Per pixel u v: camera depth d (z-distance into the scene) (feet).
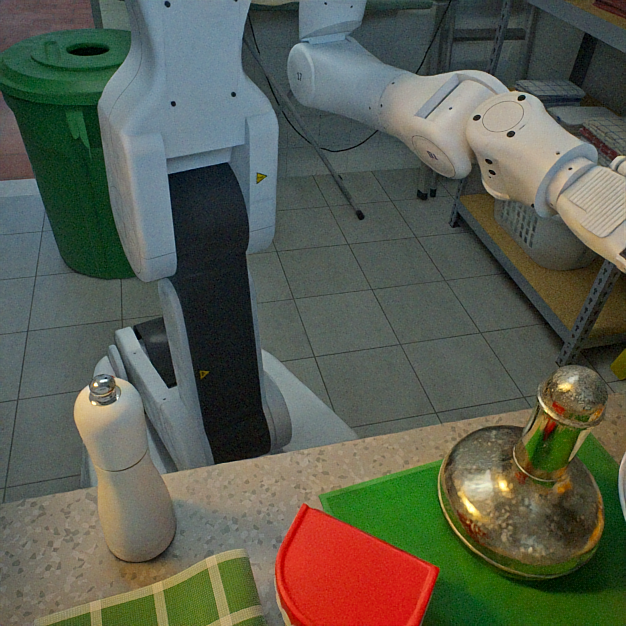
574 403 1.319
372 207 8.699
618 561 1.662
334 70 2.598
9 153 9.331
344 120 8.846
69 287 6.954
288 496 1.770
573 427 1.342
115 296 6.878
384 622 1.271
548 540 1.491
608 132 5.488
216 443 3.274
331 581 1.330
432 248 7.983
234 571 1.403
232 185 2.651
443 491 1.647
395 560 1.347
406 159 9.575
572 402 1.320
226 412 3.249
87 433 1.257
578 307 6.474
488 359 6.434
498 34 6.717
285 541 1.388
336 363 6.262
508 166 1.889
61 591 1.526
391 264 7.655
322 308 6.921
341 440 4.007
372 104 2.414
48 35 6.392
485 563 1.557
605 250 1.696
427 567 1.332
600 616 1.544
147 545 1.553
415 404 5.896
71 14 15.032
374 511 1.737
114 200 2.708
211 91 2.230
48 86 5.470
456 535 1.600
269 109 2.427
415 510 1.747
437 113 2.110
